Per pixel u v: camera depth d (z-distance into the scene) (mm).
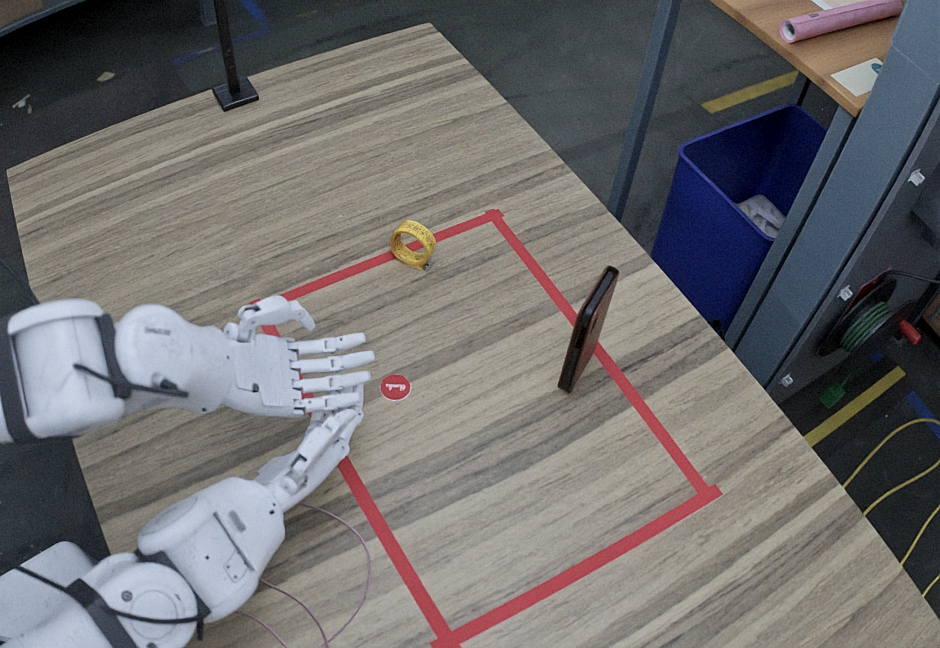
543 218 1089
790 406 1804
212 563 647
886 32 1190
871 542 832
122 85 2361
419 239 977
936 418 1801
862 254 1167
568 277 1031
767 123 1741
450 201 1098
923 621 773
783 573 810
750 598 793
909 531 1622
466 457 877
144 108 2294
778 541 832
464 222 1076
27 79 2398
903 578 805
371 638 756
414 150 1155
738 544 829
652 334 986
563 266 1041
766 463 888
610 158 2256
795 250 1279
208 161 1125
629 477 872
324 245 1042
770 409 931
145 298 978
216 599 646
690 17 2745
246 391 719
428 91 1237
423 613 773
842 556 822
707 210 1612
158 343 613
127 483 833
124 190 1086
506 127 1195
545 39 2587
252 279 1004
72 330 564
